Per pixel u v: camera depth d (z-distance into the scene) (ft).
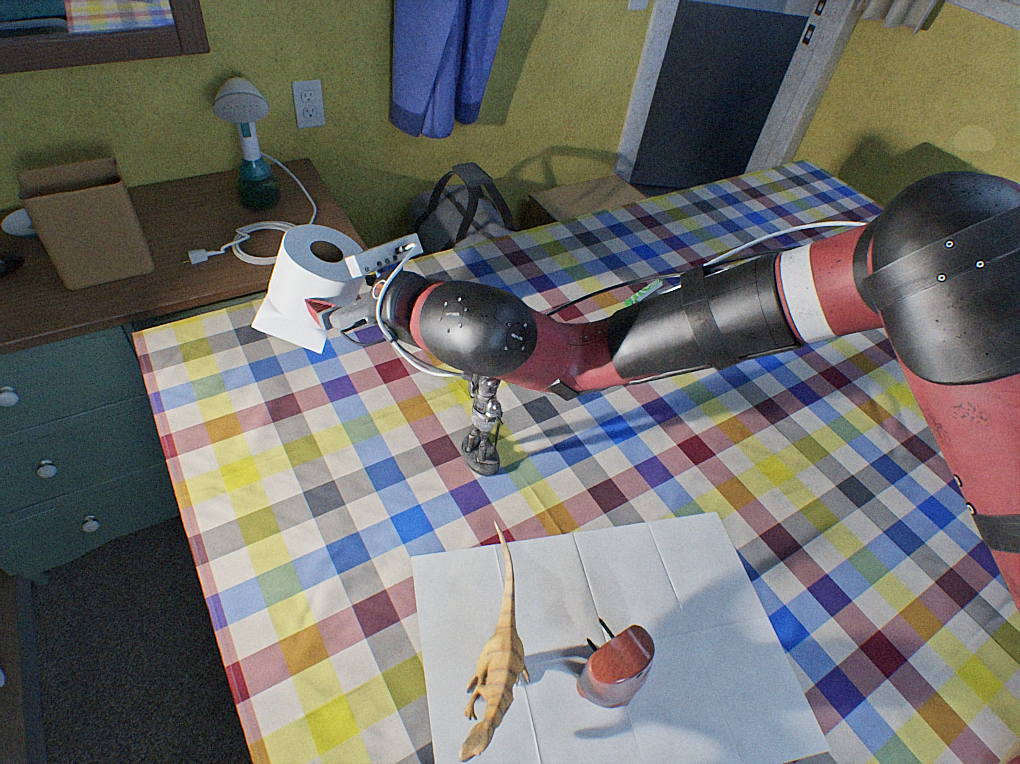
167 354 3.024
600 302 3.670
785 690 2.240
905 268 1.130
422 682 2.130
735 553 2.611
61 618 4.900
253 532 2.440
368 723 2.024
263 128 4.774
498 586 2.399
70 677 4.617
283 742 1.958
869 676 2.307
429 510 2.596
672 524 2.676
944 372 1.103
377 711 2.052
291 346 3.152
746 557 2.605
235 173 4.794
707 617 2.403
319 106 4.861
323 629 2.215
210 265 4.011
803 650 2.352
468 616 2.306
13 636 4.762
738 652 2.320
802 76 7.889
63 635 4.814
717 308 1.850
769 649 2.340
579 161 6.731
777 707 2.196
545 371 2.159
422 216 5.402
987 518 1.117
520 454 2.846
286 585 2.310
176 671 4.739
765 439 3.072
